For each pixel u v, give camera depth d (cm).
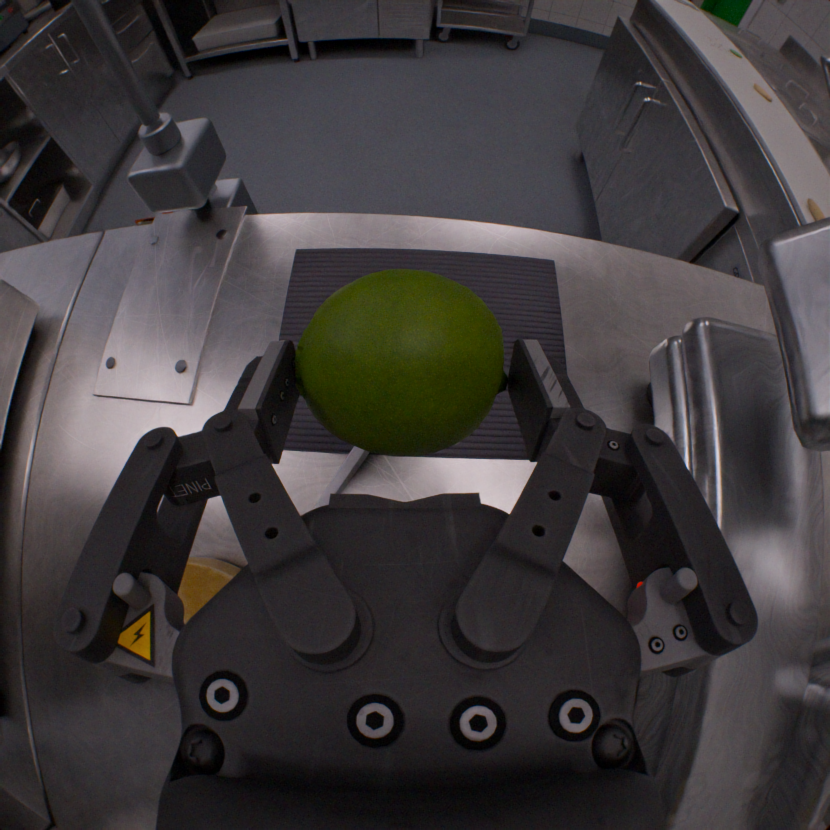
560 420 9.3
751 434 18.0
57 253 31.7
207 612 5.7
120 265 30.9
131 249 31.4
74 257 31.4
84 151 122.0
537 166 147.5
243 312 29.4
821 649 16.9
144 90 18.8
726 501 17.2
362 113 155.7
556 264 30.8
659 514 7.5
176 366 27.6
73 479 25.9
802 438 11.2
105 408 27.4
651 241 88.4
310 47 163.3
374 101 158.4
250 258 30.7
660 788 14.0
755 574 16.0
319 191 142.1
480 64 170.2
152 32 128.1
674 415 22.3
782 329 11.9
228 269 30.5
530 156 149.1
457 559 6.7
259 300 29.7
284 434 11.7
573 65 175.2
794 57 61.8
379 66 168.2
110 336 28.6
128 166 151.4
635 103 86.0
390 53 172.5
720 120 57.6
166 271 30.1
